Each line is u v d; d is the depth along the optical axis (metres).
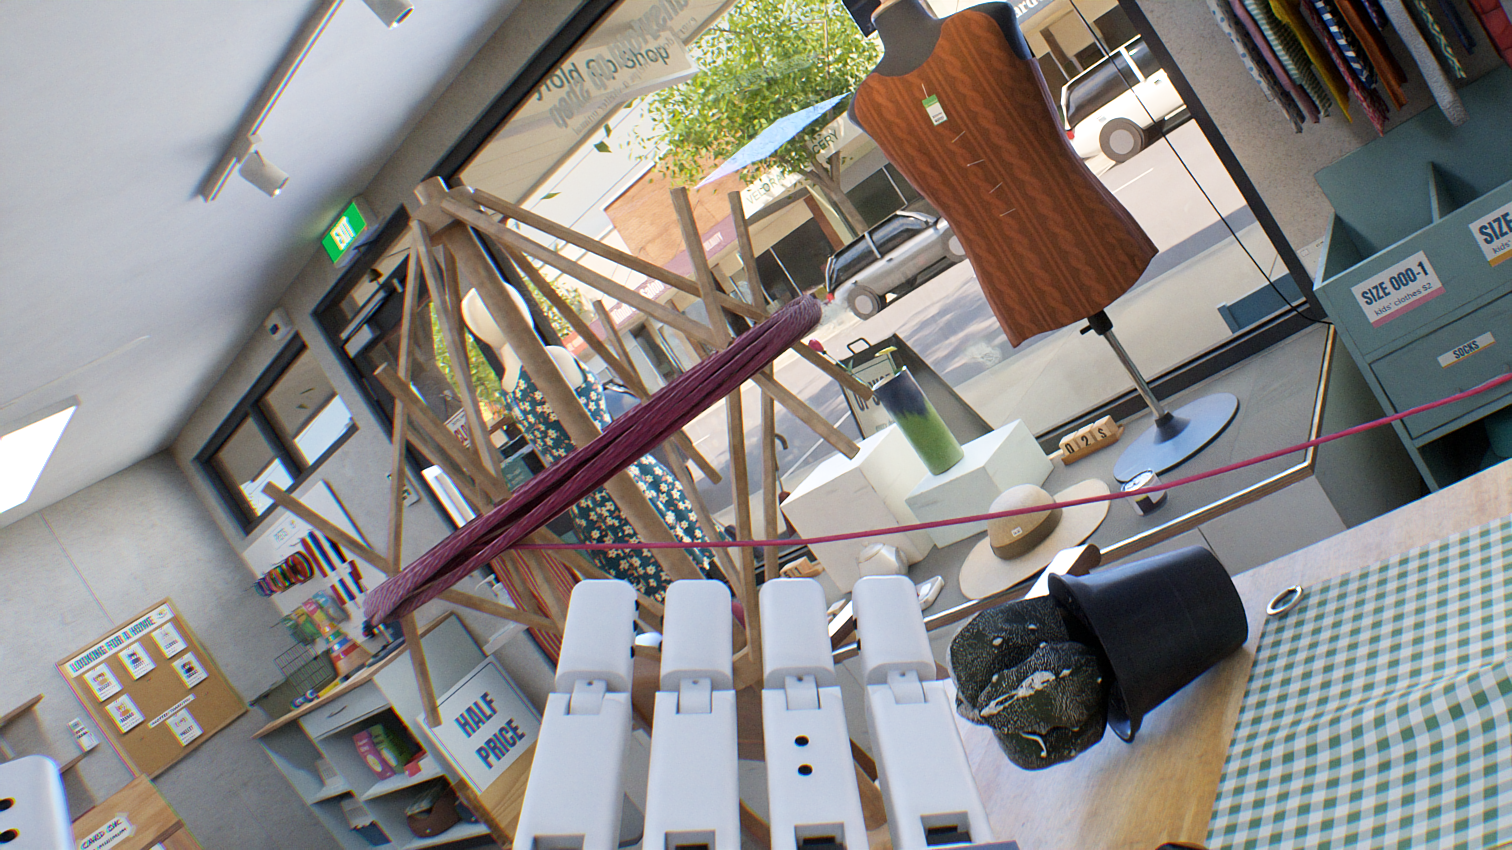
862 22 2.568
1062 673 0.498
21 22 1.500
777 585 0.212
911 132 2.200
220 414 4.334
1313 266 2.414
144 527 4.384
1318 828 0.395
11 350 2.519
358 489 4.054
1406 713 0.416
